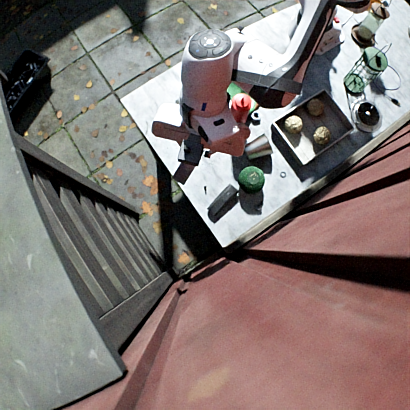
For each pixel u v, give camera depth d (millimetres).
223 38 533
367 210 343
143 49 2034
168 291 1180
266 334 210
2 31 2060
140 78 2010
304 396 114
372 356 109
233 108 964
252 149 1053
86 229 784
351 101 1134
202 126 636
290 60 556
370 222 292
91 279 621
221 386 173
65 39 2043
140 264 1132
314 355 143
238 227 1077
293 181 1096
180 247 1899
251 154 1059
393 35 1179
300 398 115
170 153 1100
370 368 103
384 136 996
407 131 804
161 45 2040
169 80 1130
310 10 516
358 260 241
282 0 2101
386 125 1127
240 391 153
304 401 111
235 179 1094
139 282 947
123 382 301
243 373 173
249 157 1066
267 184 1094
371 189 501
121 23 2058
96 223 932
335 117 1122
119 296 691
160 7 2077
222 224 1077
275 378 145
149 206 1922
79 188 979
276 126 1070
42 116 1975
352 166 1034
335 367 121
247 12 2081
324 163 1105
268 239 728
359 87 1133
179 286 1136
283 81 562
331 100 1093
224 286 513
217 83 568
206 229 1912
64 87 2000
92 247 776
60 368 316
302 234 493
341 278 273
